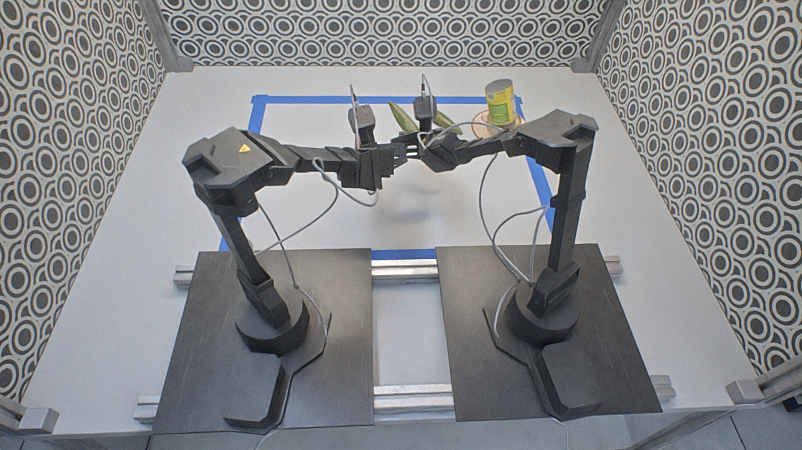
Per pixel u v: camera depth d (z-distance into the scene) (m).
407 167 1.260
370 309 0.938
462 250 1.037
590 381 0.807
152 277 1.019
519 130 0.694
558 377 0.809
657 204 1.208
